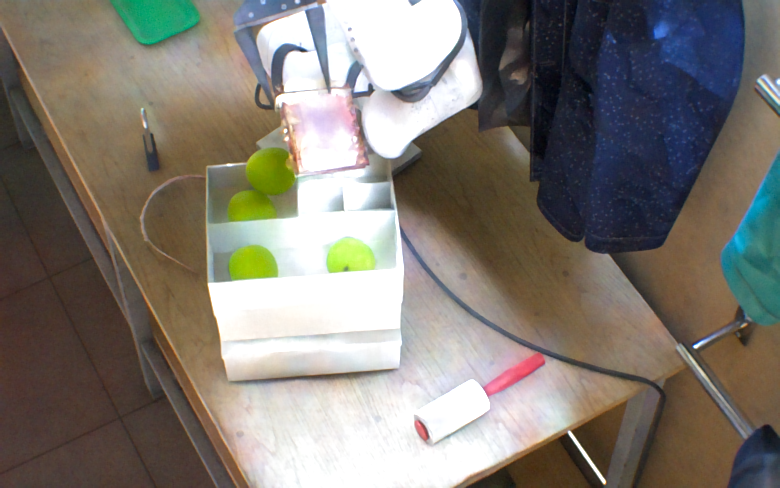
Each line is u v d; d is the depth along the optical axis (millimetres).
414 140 2426
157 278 2260
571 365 2172
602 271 2273
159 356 2799
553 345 2193
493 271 2272
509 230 2318
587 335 2203
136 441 2918
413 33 1798
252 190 2002
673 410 2331
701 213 1989
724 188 1904
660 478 2491
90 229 2976
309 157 1788
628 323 2216
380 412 2124
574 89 1852
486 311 2228
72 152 2408
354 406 2130
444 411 2068
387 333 2072
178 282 2256
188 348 2186
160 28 2573
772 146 1756
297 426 2109
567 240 2307
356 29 1787
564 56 1904
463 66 1870
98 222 2968
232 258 1938
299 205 2024
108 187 2365
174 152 2409
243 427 2108
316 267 1998
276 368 2124
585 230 1977
